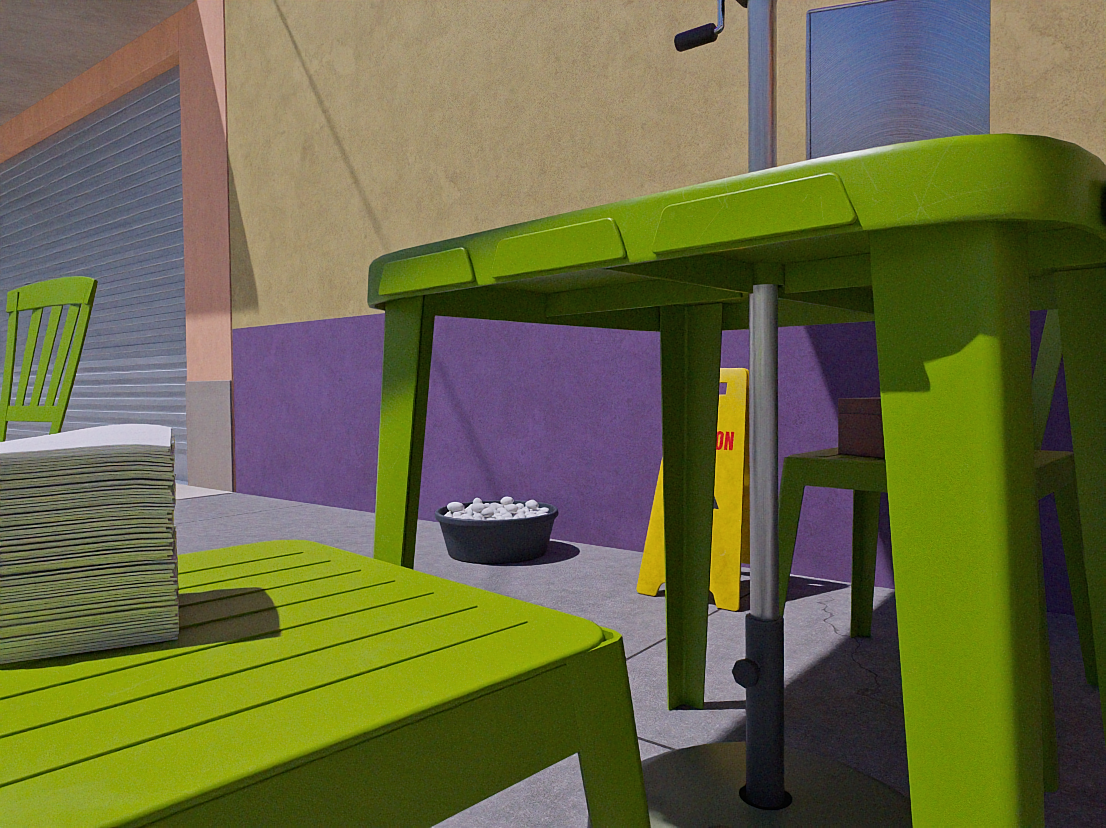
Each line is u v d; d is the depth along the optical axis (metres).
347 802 0.284
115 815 0.233
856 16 0.569
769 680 0.859
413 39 3.205
